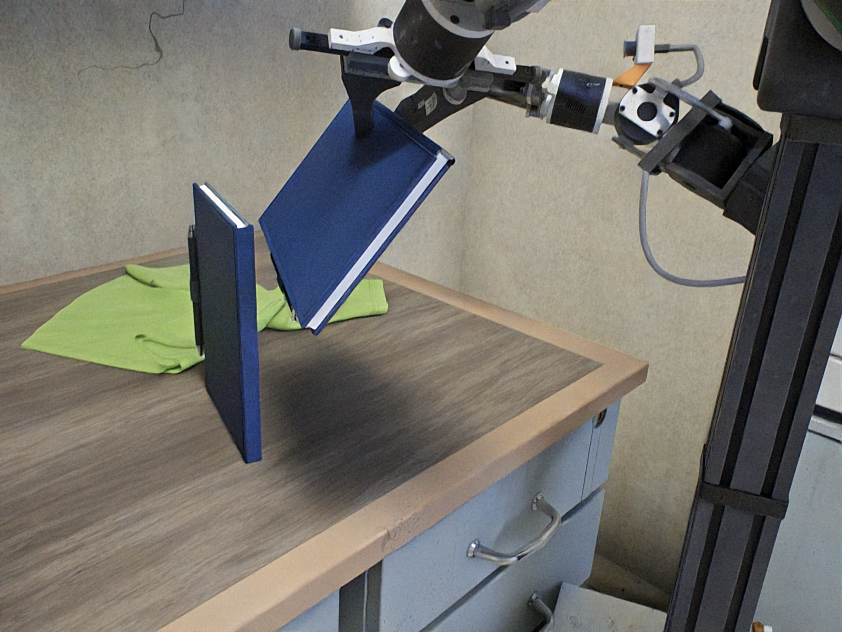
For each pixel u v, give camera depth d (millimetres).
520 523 820
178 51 1099
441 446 716
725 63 1256
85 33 999
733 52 1243
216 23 1129
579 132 1467
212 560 562
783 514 597
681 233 1382
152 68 1078
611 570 1668
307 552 576
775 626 968
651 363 1493
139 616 511
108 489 632
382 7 1353
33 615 508
